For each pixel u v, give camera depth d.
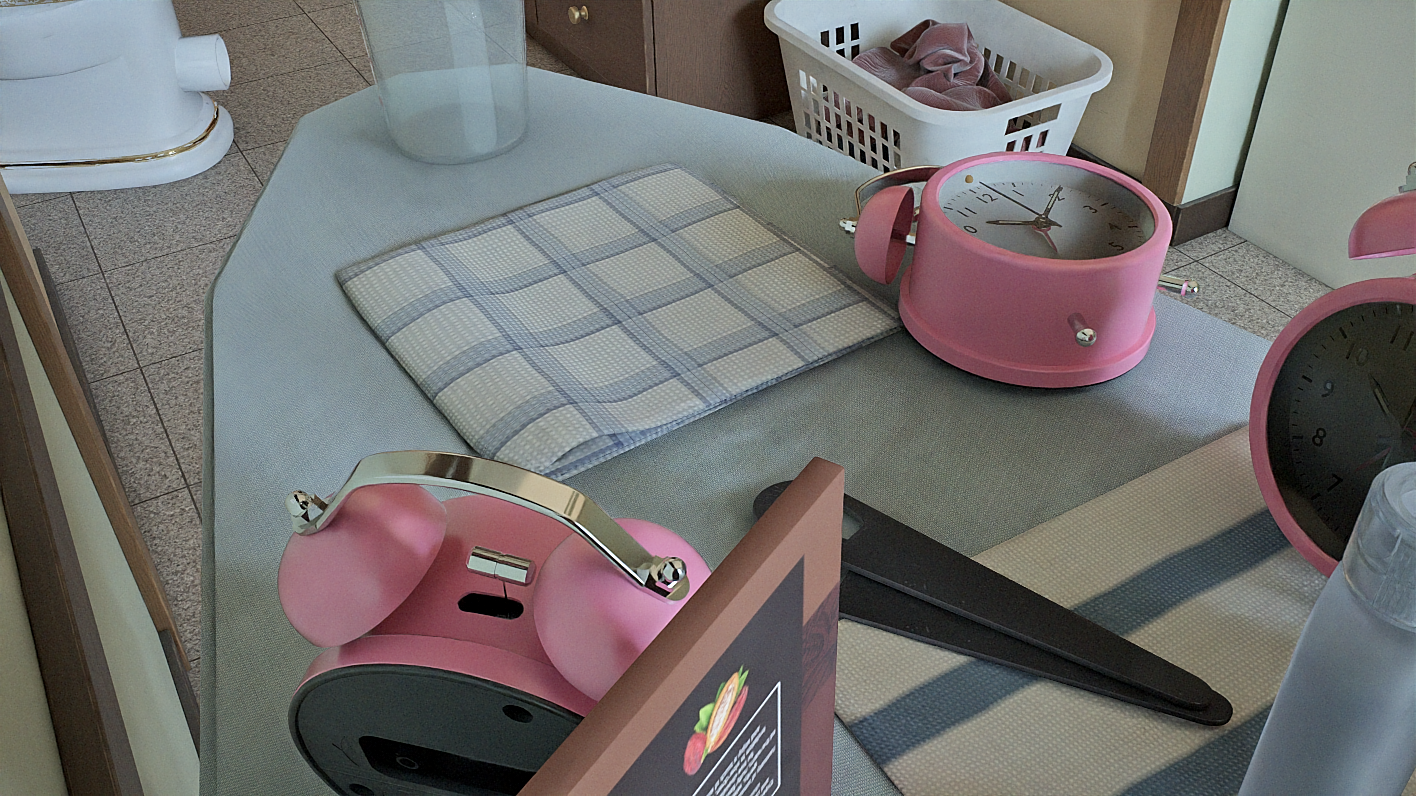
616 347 0.442
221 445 0.411
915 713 0.321
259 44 2.868
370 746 0.261
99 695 0.478
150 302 2.062
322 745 0.261
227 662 0.341
